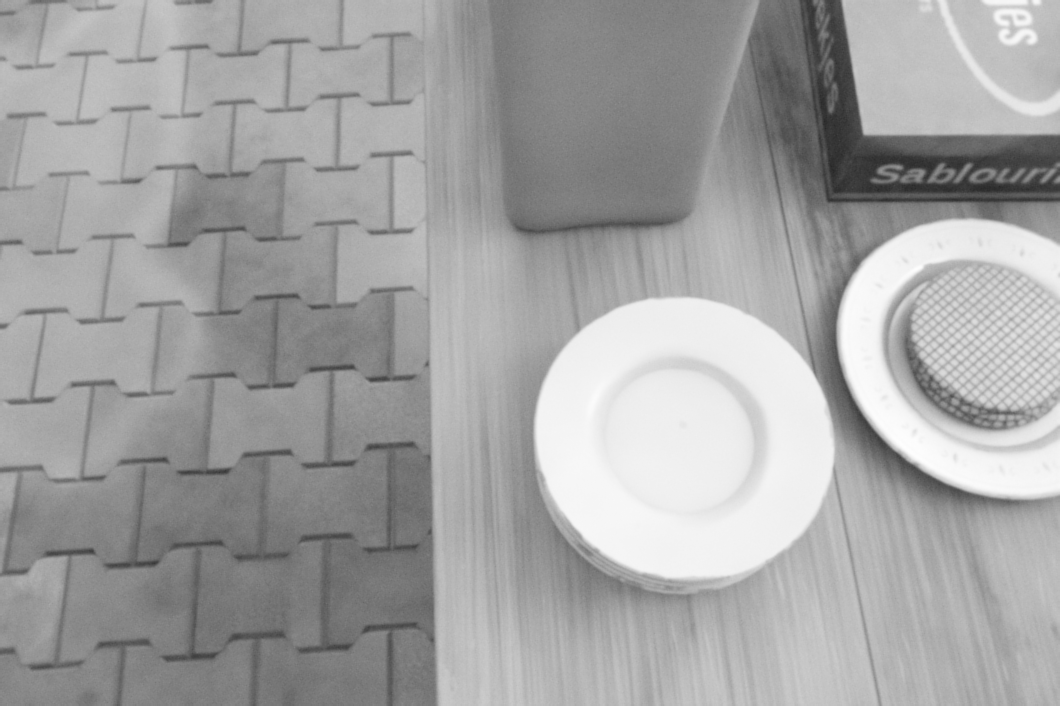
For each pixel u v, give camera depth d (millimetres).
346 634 1297
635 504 386
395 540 1350
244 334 1485
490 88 535
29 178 1613
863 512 433
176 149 1630
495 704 402
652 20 348
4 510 1376
